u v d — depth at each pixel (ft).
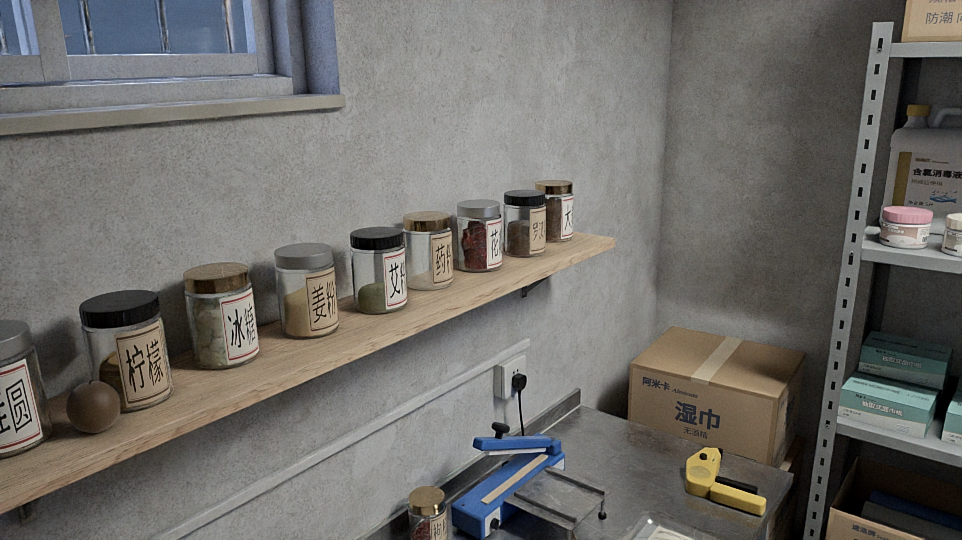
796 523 7.278
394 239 3.732
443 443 5.107
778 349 6.660
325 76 3.879
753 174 6.714
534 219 4.764
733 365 6.337
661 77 6.885
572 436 6.027
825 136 6.236
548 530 4.826
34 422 2.505
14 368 2.417
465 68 4.609
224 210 3.409
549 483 4.991
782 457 6.356
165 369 2.850
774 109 6.453
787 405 6.135
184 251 3.282
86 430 2.577
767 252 6.806
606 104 6.131
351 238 3.748
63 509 3.038
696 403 6.158
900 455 6.472
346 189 3.990
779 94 6.395
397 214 4.344
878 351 5.510
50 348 2.888
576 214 6.044
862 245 4.977
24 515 2.895
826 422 5.355
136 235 3.091
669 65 6.977
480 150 4.874
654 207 7.260
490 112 4.890
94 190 2.920
